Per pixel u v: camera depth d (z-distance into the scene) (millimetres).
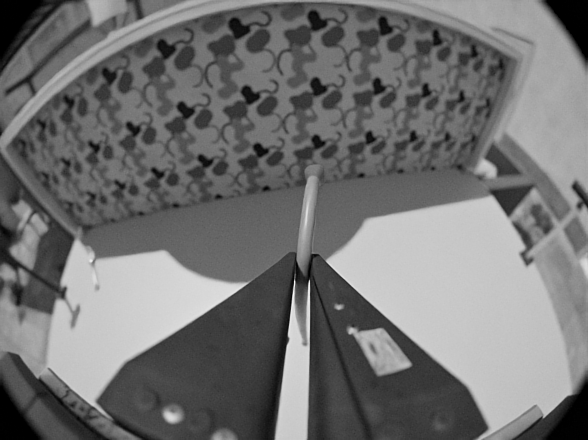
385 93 459
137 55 284
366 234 560
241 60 361
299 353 391
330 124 524
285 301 63
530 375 220
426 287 450
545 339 259
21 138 257
